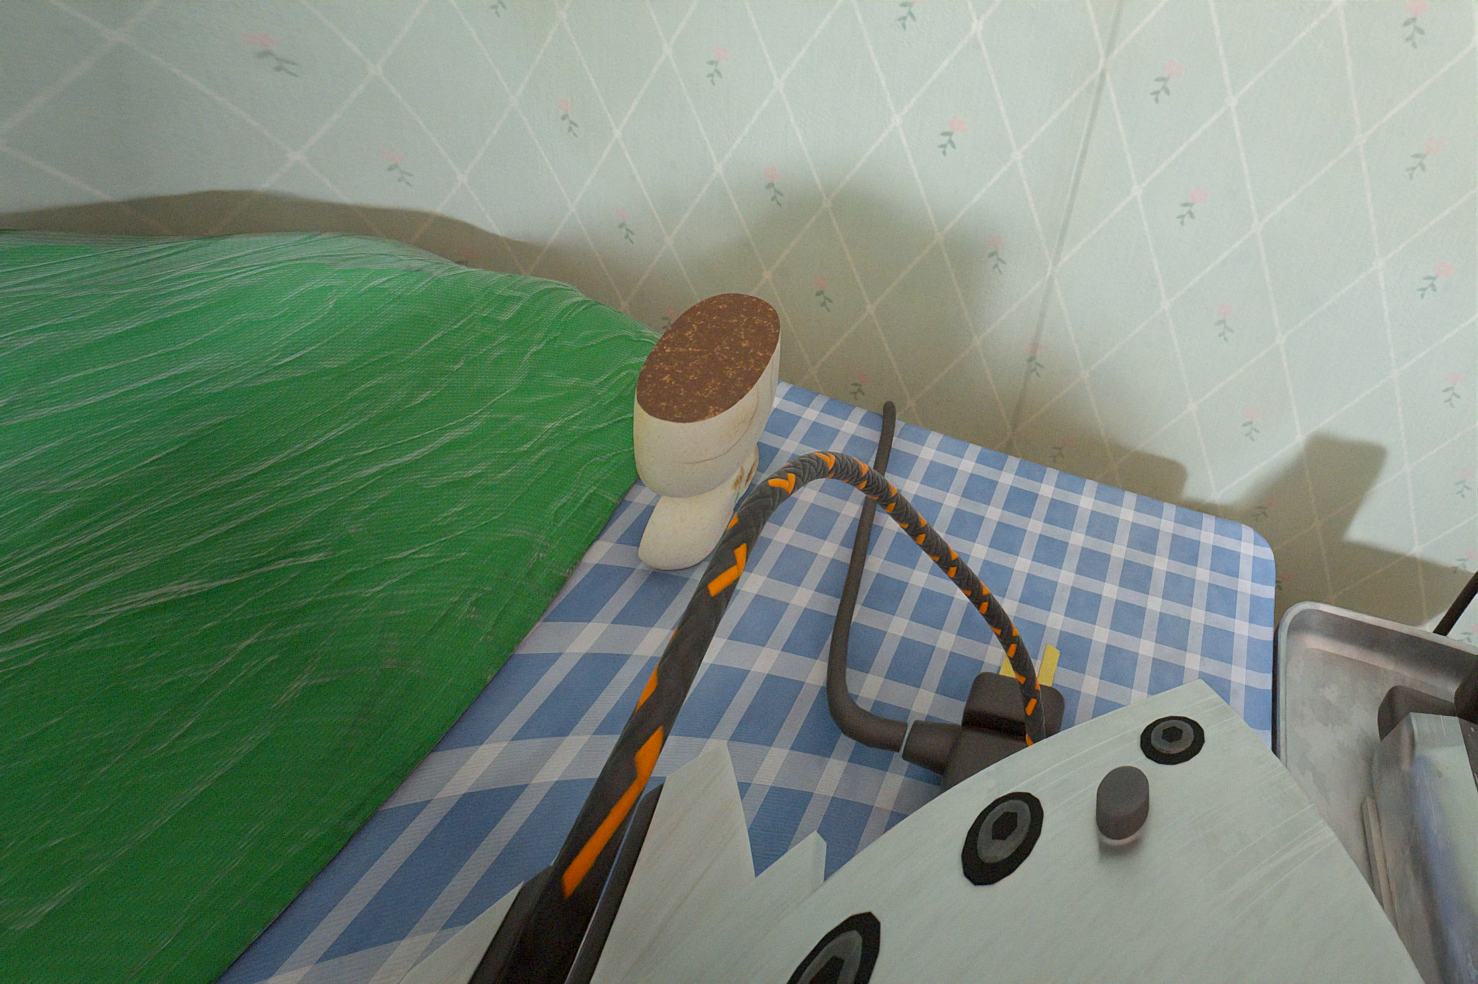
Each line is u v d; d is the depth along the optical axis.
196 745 0.294
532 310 0.398
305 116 0.484
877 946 0.087
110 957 0.273
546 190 0.490
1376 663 0.379
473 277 0.411
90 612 0.314
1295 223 0.432
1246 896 0.085
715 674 0.297
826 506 0.355
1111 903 0.085
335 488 0.336
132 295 0.397
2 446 0.358
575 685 0.294
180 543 0.327
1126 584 0.360
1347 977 0.081
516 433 0.351
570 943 0.125
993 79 0.422
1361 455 0.485
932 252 0.468
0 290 0.402
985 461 0.398
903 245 0.469
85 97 0.485
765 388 0.307
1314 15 0.388
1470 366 0.452
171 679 0.303
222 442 0.352
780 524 0.342
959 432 0.519
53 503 0.342
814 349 0.509
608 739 0.286
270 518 0.330
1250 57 0.400
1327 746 0.345
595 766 0.282
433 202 0.503
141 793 0.289
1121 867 0.088
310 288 0.399
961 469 0.391
